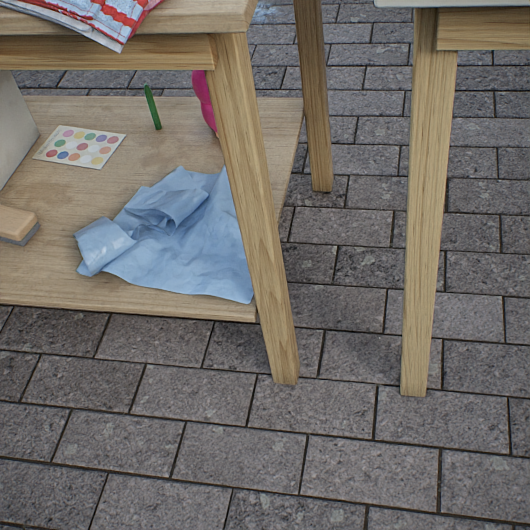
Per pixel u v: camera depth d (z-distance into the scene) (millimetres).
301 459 1051
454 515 972
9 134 1241
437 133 697
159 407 1137
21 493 1067
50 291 1064
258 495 1020
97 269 1048
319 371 1153
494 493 982
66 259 1105
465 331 1164
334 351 1169
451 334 1163
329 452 1050
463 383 1101
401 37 1769
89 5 564
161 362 1199
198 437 1094
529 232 1291
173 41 647
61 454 1104
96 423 1133
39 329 1277
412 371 1038
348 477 1021
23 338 1268
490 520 962
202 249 1074
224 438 1088
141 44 656
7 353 1249
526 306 1183
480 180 1394
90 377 1194
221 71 686
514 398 1076
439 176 739
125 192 1195
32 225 1139
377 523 973
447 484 998
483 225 1316
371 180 1433
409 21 1817
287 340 1035
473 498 981
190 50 651
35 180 1246
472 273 1243
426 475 1009
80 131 1324
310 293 1257
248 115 724
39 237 1146
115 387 1174
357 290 1248
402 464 1024
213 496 1028
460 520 963
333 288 1258
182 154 1244
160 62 668
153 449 1090
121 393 1165
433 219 789
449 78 647
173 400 1143
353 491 1006
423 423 1063
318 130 1305
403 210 1372
